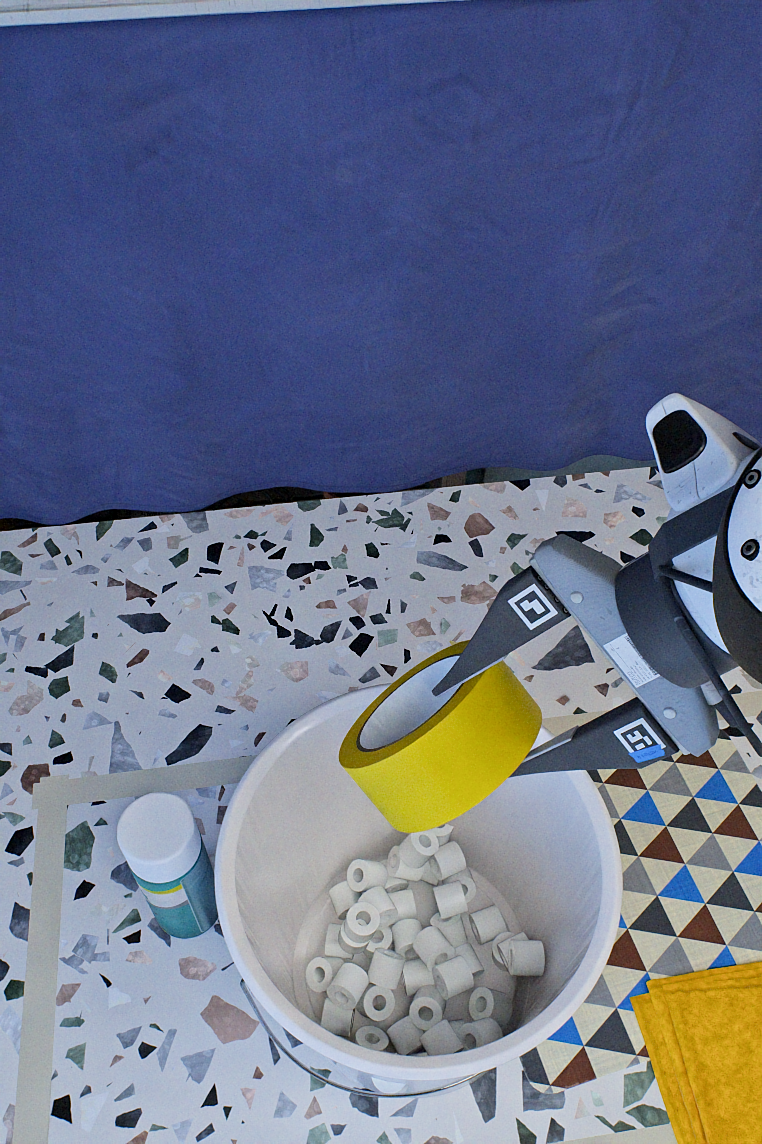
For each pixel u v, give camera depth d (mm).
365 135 883
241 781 719
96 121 840
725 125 926
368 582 1158
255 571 1168
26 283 958
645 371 1169
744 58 877
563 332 1095
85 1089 833
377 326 1046
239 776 1007
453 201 952
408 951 885
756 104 909
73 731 1038
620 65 863
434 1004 831
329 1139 811
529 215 983
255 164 897
